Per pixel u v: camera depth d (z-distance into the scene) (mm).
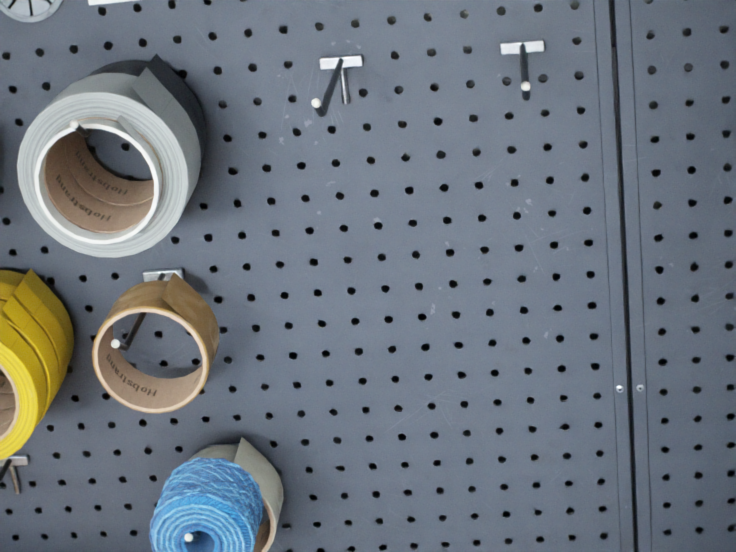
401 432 1176
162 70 1046
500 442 1173
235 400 1176
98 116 973
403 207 1102
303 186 1102
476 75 1059
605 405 1154
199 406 1181
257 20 1056
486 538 1208
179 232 1124
